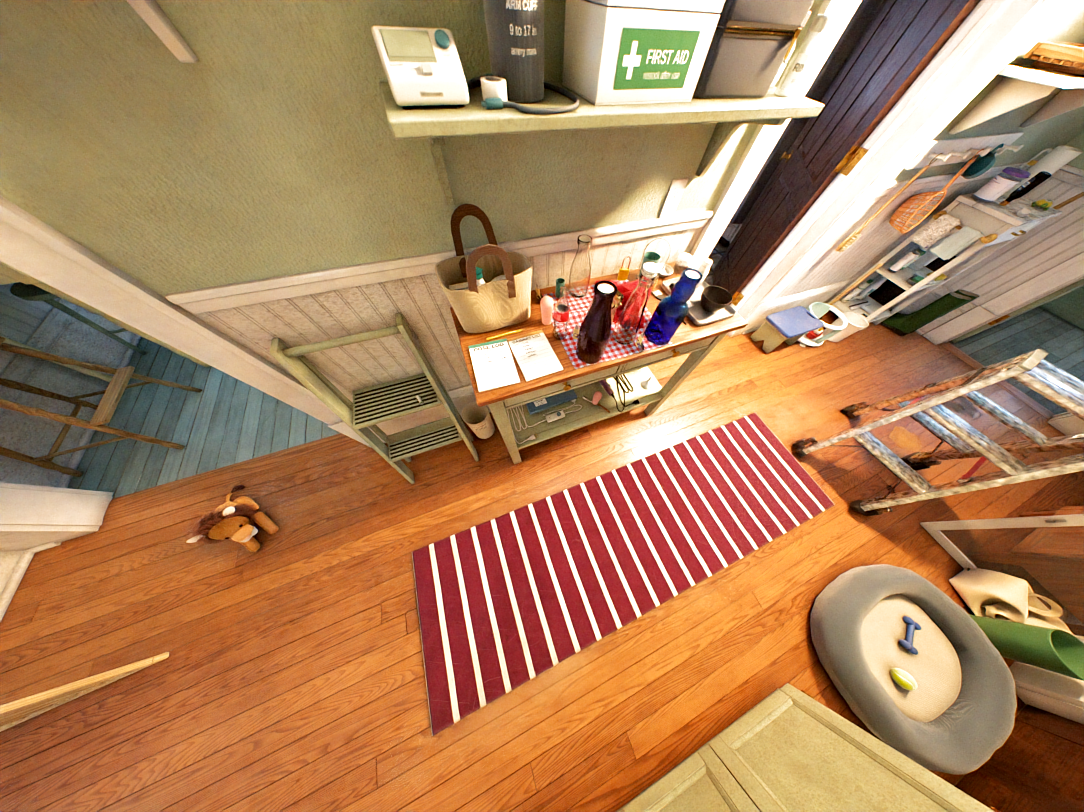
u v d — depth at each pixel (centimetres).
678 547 124.6
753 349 195.2
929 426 133.9
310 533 119.2
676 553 123.3
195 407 146.6
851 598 107.1
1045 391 89.1
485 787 86.0
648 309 90.0
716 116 49.6
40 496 104.0
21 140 37.5
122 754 85.1
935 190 137.5
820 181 126.9
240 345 72.4
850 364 193.2
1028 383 92.0
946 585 123.6
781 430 161.2
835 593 111.4
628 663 103.3
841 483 146.2
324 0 37.1
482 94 44.1
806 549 128.0
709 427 159.3
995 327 225.8
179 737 87.5
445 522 124.8
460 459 140.5
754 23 44.4
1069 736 91.2
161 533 116.0
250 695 93.2
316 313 73.2
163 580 107.8
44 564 108.2
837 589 112.6
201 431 139.9
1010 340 218.0
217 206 49.7
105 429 113.8
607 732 93.7
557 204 72.5
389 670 98.4
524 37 37.0
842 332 195.4
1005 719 90.0
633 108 45.2
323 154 49.1
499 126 39.7
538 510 128.9
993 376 95.9
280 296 65.6
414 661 100.1
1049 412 180.4
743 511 134.8
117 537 114.3
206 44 36.6
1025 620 106.9
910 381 188.1
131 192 44.7
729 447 152.7
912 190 128.4
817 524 134.3
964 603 120.3
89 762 83.9
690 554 123.4
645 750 92.1
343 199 55.4
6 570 103.9
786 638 110.1
